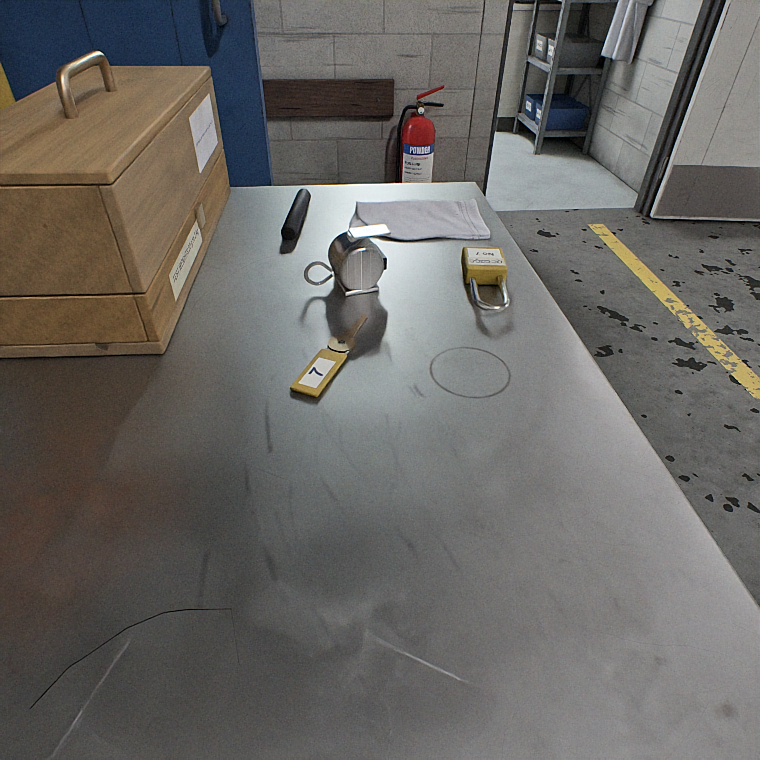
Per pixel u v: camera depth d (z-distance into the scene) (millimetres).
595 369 391
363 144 2374
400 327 430
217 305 452
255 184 1426
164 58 1236
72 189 316
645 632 242
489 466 317
